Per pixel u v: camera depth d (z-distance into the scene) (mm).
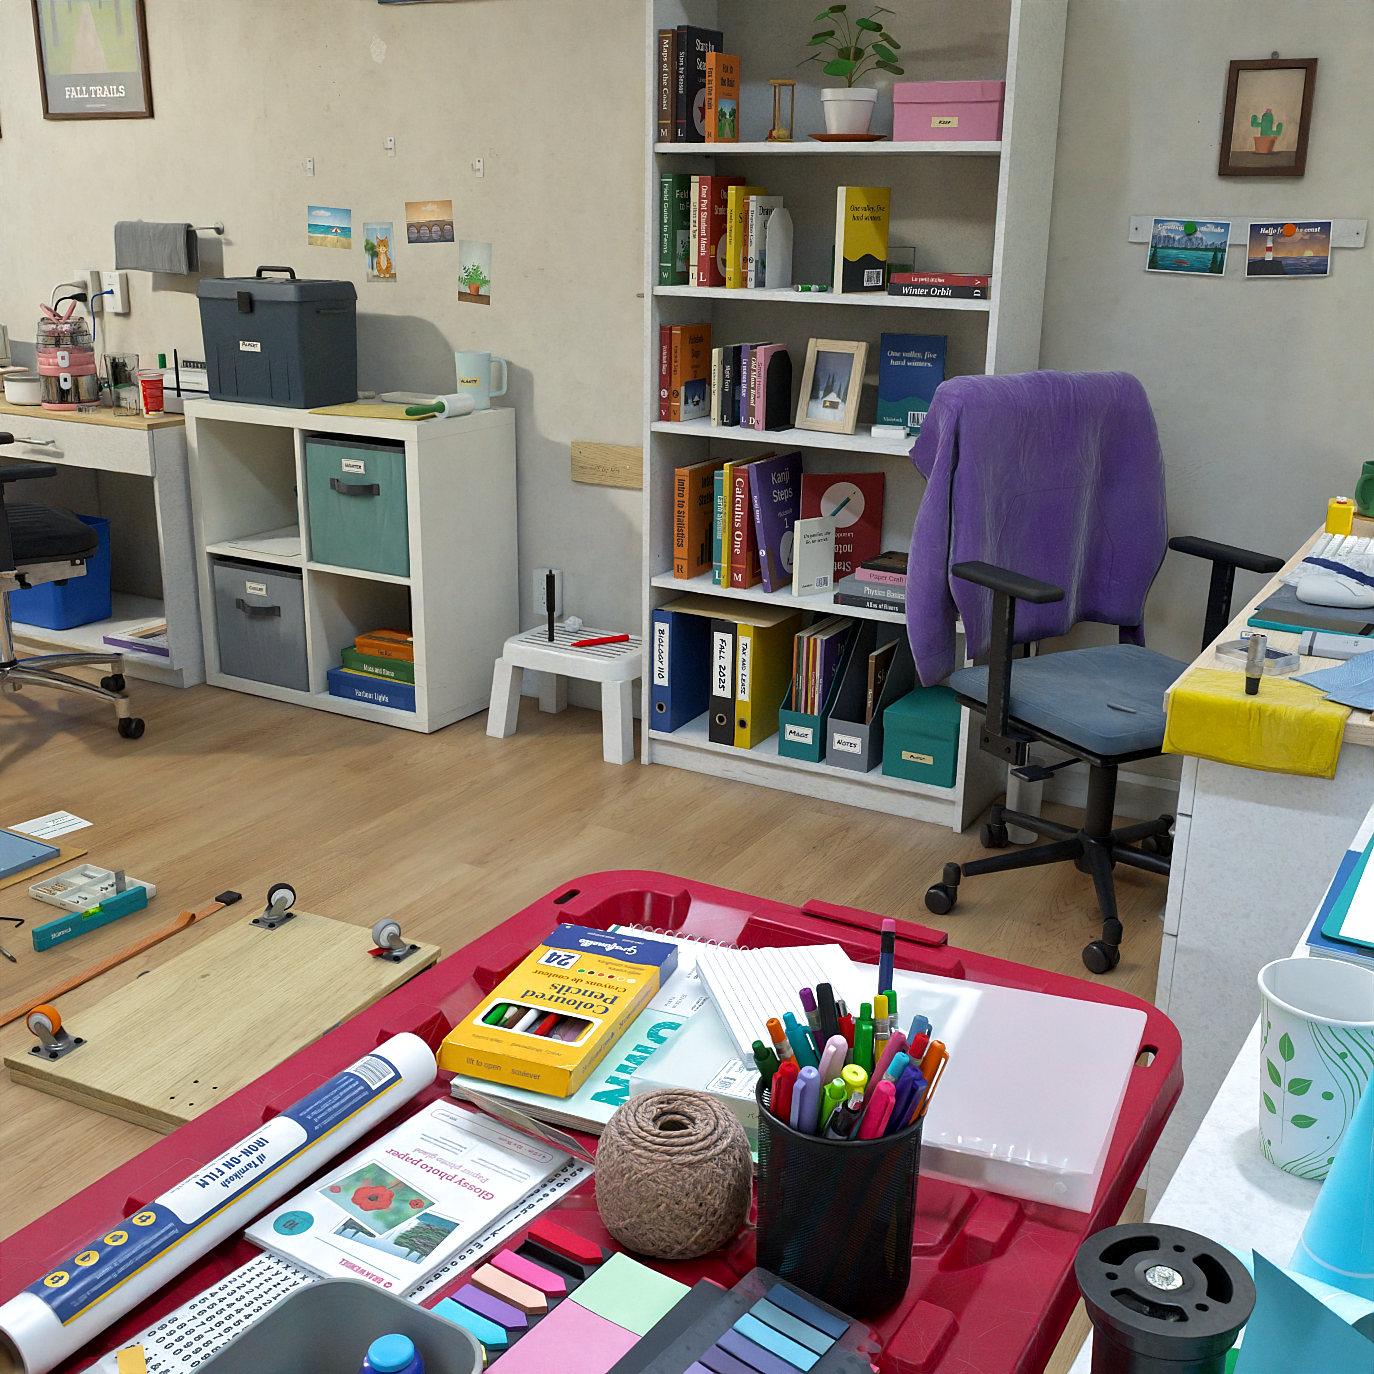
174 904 2913
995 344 2988
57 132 4533
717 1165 799
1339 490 3019
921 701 3392
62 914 2866
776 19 3329
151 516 4715
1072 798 3446
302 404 3851
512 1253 794
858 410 3463
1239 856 1829
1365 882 1180
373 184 4005
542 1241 807
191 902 2922
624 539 3891
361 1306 714
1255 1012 1867
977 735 3285
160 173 4369
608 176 3654
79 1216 820
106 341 4652
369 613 4151
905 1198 765
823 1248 758
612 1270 781
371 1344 714
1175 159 3016
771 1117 754
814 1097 738
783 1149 753
